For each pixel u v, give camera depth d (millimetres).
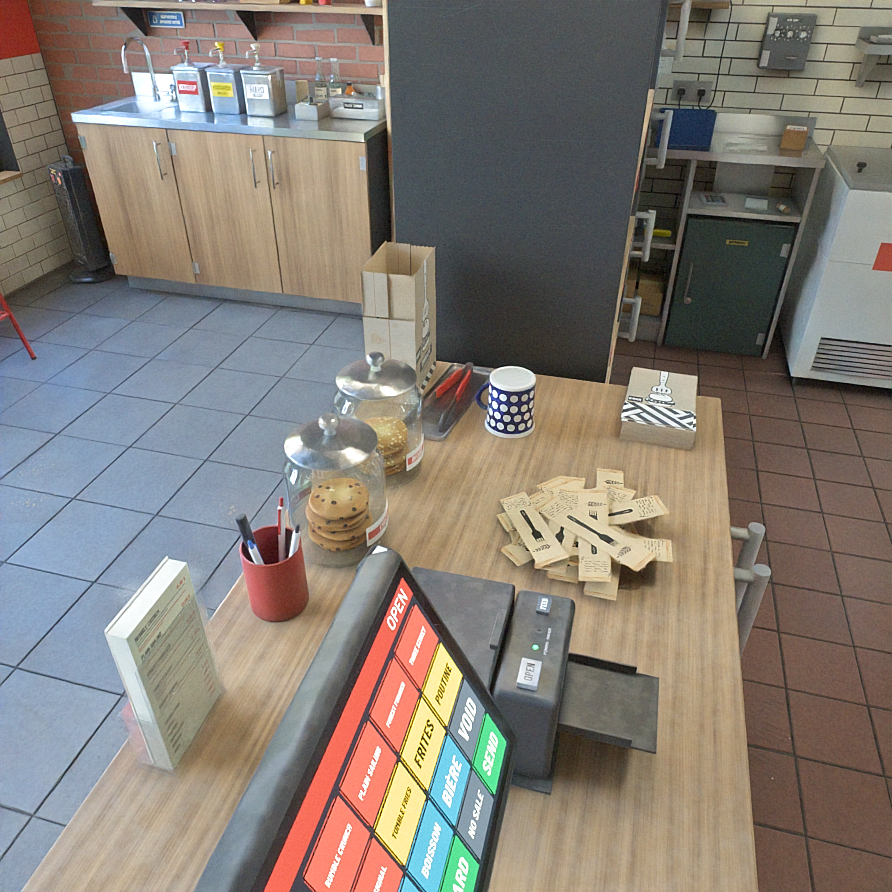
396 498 1149
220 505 2552
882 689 1941
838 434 2935
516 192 1313
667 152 3053
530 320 1443
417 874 463
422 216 1384
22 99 3909
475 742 563
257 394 3168
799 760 1772
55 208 4242
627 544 1004
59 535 2421
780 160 2960
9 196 3918
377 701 472
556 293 1398
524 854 705
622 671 805
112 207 3772
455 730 543
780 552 2371
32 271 4147
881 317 2964
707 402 1390
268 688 858
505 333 1473
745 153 2990
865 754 1786
